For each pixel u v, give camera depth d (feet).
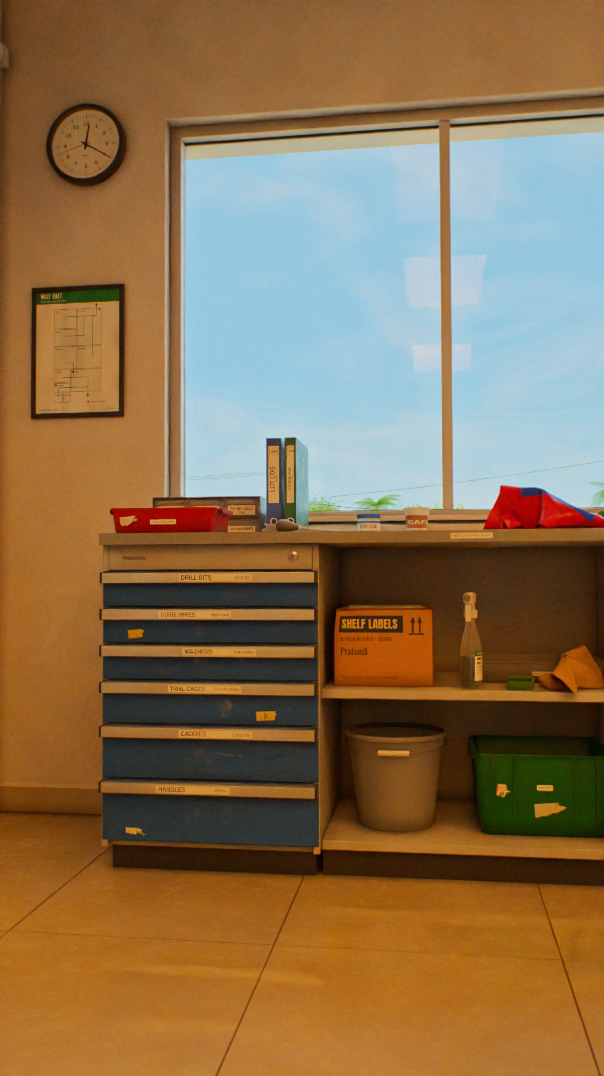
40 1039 5.309
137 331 10.499
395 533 7.971
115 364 10.497
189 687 8.161
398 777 8.337
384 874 8.155
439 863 8.093
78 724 10.420
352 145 11.223
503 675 8.622
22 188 10.759
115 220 10.586
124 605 8.376
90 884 7.987
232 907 7.419
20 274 10.722
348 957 6.437
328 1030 5.402
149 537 8.275
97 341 10.537
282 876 8.183
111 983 6.038
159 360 10.450
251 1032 5.382
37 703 10.497
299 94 10.340
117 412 10.452
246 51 10.445
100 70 10.680
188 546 8.320
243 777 8.164
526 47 10.008
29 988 5.968
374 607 8.500
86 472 10.520
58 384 10.583
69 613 10.484
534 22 10.006
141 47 10.621
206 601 8.271
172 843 8.311
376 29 10.246
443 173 10.289
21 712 10.519
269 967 6.277
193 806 8.217
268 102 10.386
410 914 7.252
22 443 10.640
